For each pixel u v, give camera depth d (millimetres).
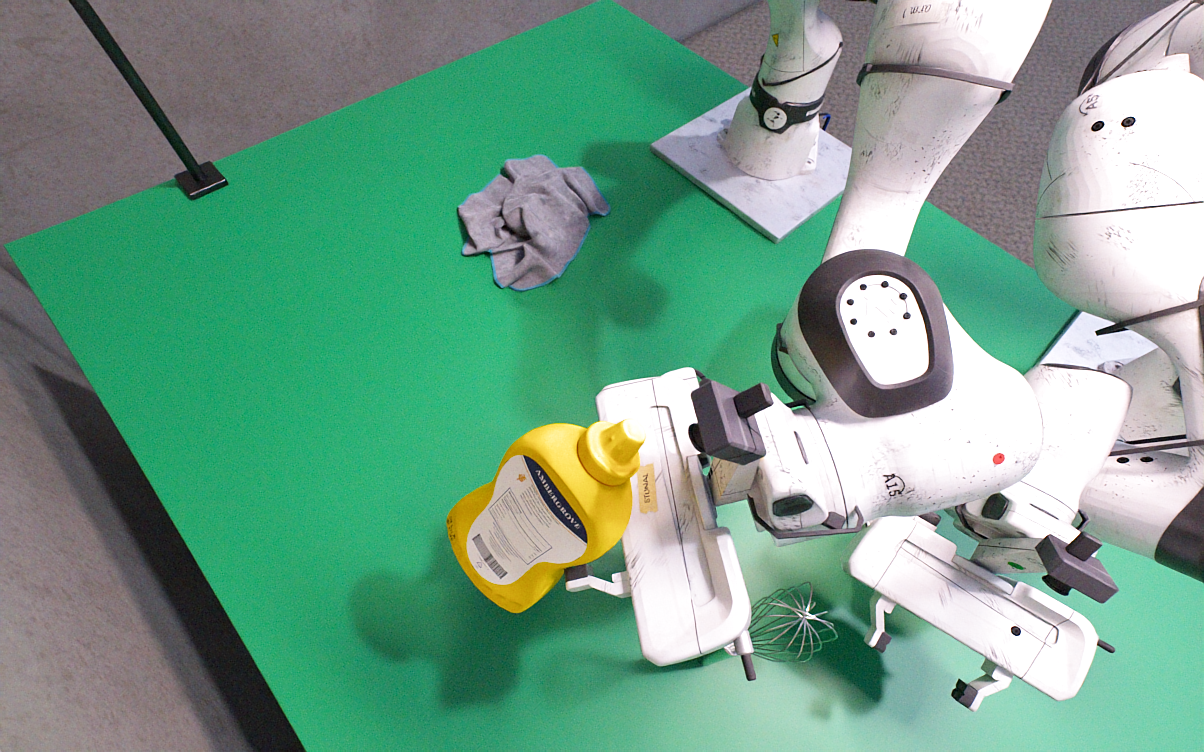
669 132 1101
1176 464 494
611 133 1088
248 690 919
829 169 1054
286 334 818
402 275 885
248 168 979
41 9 1168
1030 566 464
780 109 924
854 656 654
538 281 890
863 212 481
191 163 914
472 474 733
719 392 289
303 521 689
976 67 387
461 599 657
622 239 952
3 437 815
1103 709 646
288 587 651
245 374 782
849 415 368
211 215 921
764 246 966
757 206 991
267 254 888
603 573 682
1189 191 464
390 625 638
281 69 1534
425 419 766
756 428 302
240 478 710
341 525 689
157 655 757
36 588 643
